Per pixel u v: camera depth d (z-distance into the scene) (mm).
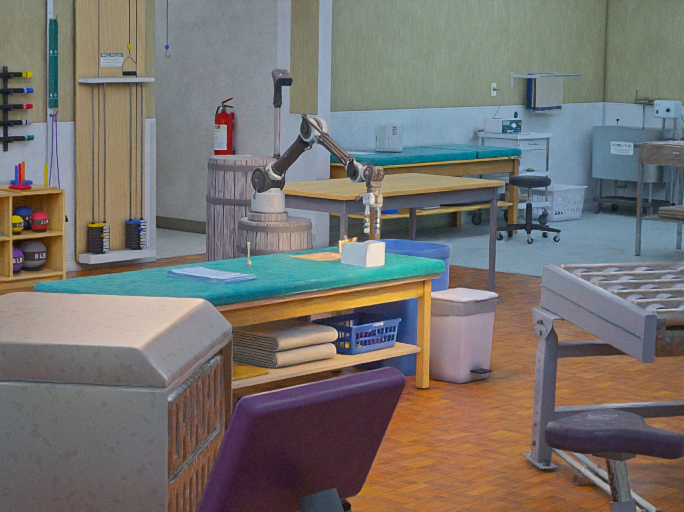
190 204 14207
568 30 16056
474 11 14969
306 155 13273
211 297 6993
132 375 3893
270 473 2044
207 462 4393
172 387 3932
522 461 6832
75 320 4217
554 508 6163
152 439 3891
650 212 15833
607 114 16593
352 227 14031
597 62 16468
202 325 4381
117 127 12021
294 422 2021
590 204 16594
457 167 13895
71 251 11875
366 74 13994
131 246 12108
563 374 8584
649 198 15843
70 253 11870
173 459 3999
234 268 7686
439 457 6875
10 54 11330
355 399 2089
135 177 12192
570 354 6676
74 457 3923
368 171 7877
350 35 13802
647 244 13938
